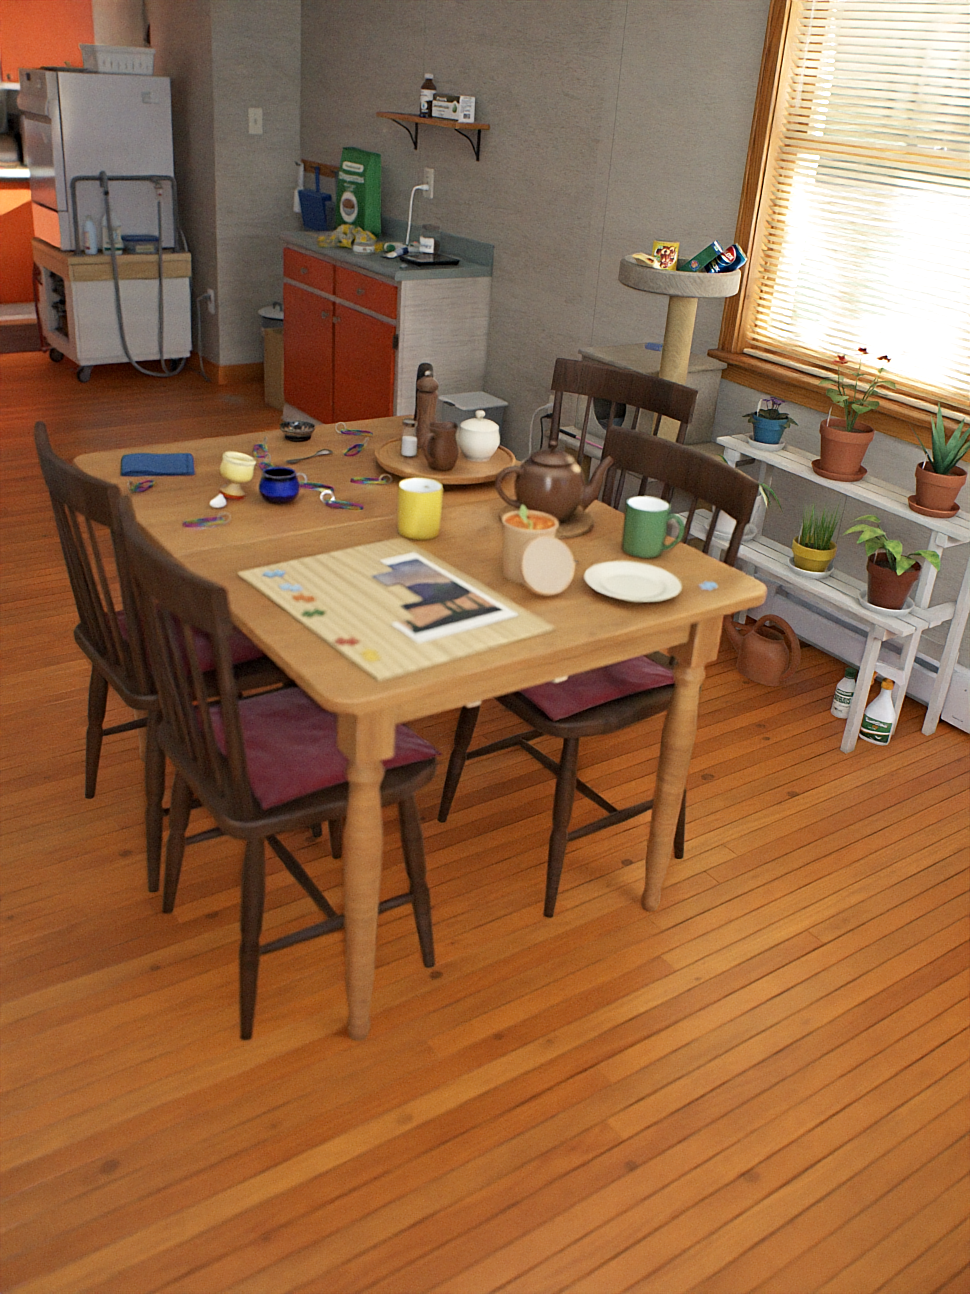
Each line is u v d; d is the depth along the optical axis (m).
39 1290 1.596
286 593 1.920
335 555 2.078
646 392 2.947
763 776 2.934
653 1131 1.921
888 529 3.314
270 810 1.893
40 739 2.850
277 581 1.961
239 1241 1.688
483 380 4.783
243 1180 1.782
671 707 2.214
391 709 1.751
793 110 3.317
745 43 3.361
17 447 4.814
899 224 3.119
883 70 3.062
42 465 2.140
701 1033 2.128
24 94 5.466
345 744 1.776
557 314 4.320
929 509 2.908
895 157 3.089
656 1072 2.037
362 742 1.744
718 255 3.296
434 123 4.433
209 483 2.387
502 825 2.668
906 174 3.068
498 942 2.312
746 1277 1.692
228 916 2.324
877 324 3.239
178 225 5.953
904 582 2.847
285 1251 1.679
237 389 5.844
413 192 4.790
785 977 2.277
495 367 4.710
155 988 2.132
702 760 2.983
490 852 2.574
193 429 5.197
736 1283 1.682
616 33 3.773
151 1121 1.867
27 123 5.535
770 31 3.262
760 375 3.565
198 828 2.576
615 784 2.854
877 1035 2.152
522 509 2.056
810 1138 1.929
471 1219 1.749
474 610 1.908
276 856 2.508
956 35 2.865
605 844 2.630
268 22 5.316
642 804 2.464
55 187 5.373
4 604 3.500
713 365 3.582
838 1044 2.125
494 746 2.635
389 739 1.774
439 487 2.192
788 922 2.428
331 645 1.774
